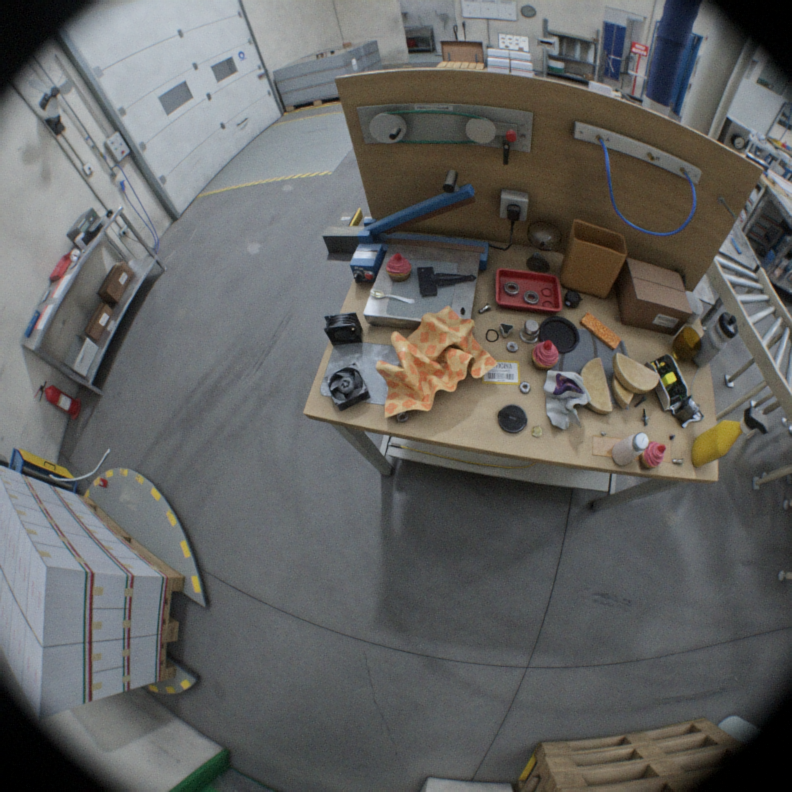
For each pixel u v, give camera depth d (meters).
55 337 1.839
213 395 1.911
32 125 0.798
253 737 0.985
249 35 2.347
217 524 1.582
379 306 0.855
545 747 0.793
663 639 0.974
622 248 0.704
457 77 0.503
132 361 2.181
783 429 1.209
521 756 0.827
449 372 0.770
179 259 2.611
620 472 0.669
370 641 1.269
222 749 0.899
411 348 0.768
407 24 5.016
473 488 1.515
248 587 1.426
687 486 1.302
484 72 0.473
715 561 1.069
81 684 0.496
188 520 1.605
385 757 0.927
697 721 0.603
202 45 1.845
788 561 0.837
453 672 1.154
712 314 1.496
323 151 3.017
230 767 0.829
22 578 0.526
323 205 2.520
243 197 2.857
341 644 1.272
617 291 0.829
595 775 0.511
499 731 0.943
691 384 0.699
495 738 0.923
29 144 0.857
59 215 1.480
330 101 3.976
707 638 0.866
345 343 0.882
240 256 2.415
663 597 1.090
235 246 2.490
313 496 1.594
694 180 0.465
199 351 2.074
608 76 4.505
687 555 1.147
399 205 0.930
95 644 0.659
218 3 1.551
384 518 1.512
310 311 2.051
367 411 0.800
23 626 0.434
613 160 0.566
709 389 0.681
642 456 0.633
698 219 0.570
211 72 2.266
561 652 1.106
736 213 0.465
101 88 1.144
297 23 3.019
